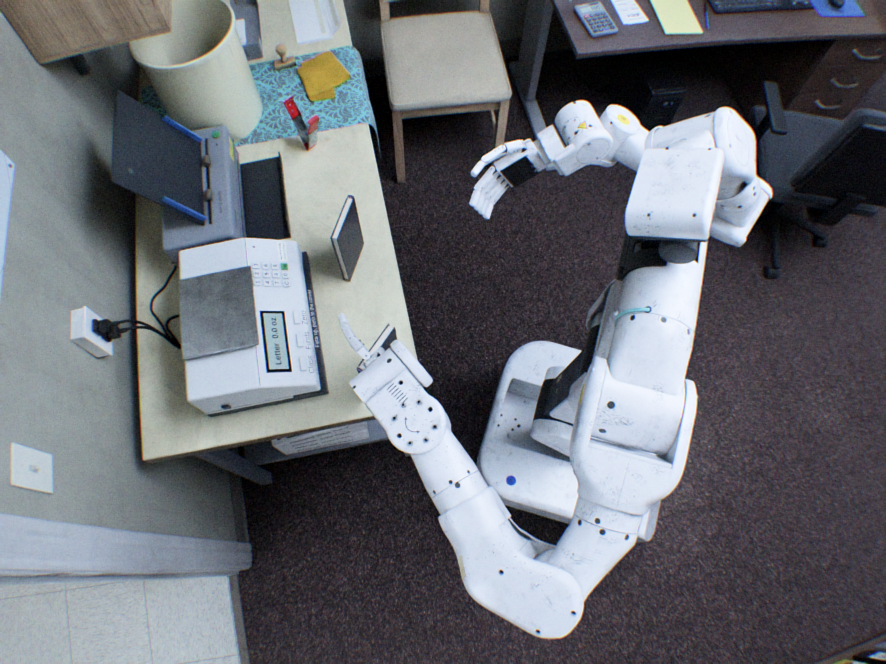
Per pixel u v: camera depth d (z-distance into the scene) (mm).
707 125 845
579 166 1105
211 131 1403
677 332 716
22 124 1046
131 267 1499
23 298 980
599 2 1908
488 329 2293
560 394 1428
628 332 736
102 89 1462
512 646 1903
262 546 2006
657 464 705
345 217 1238
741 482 2094
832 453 2130
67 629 1886
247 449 1923
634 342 730
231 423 1286
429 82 2105
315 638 1904
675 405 719
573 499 1706
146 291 1395
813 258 2424
